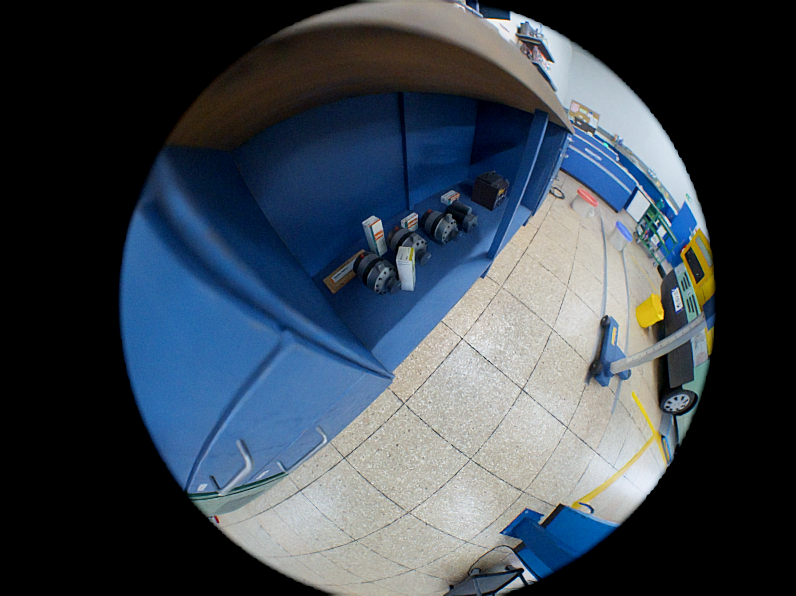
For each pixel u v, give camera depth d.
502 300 0.914
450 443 0.605
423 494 0.486
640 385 0.527
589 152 1.474
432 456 0.580
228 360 0.069
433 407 0.684
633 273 1.048
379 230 0.732
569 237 1.202
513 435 0.596
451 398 0.700
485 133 0.862
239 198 0.145
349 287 0.773
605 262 1.080
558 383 0.684
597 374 0.622
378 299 0.742
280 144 0.315
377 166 0.675
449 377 0.743
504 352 0.784
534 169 0.831
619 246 1.149
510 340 0.810
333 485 0.484
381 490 0.493
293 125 0.296
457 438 0.614
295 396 0.160
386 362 0.622
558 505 0.311
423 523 0.395
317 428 0.282
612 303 0.881
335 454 0.568
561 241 1.165
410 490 0.497
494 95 0.249
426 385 0.730
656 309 0.548
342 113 0.377
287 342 0.119
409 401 0.698
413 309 0.718
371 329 0.681
